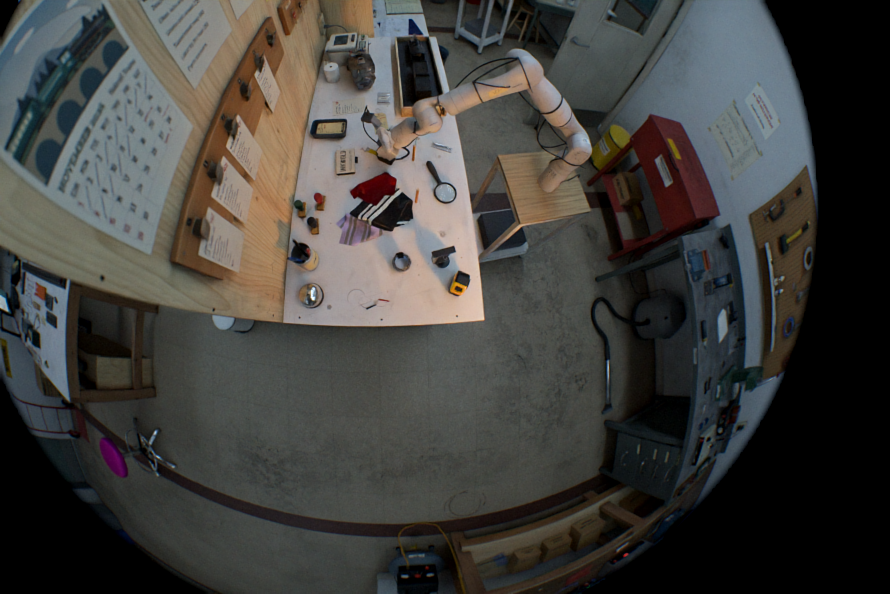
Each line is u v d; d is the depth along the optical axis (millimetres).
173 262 352
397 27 1725
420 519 1023
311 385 1467
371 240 921
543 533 689
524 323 1603
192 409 1315
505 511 995
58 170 143
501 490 1092
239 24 519
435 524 988
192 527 721
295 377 1486
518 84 627
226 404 1367
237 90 532
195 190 409
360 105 1178
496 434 1296
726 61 619
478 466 1201
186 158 403
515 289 1702
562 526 686
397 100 1190
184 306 374
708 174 1016
